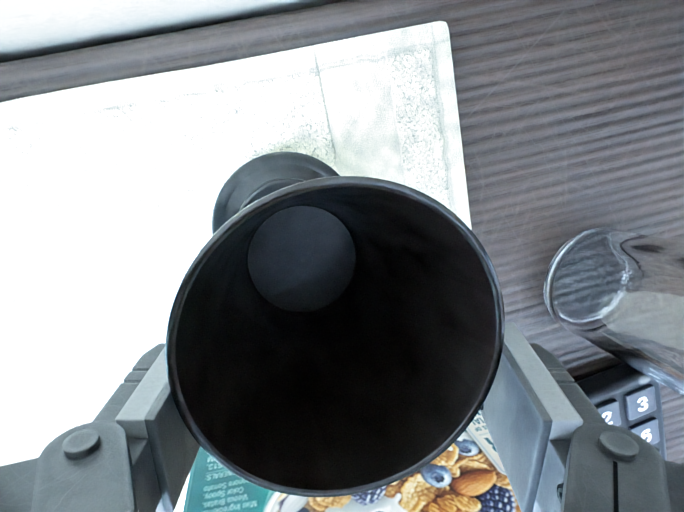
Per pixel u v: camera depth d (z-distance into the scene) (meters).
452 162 0.248
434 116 0.239
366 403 0.119
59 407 0.243
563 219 0.274
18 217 0.215
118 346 0.240
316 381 0.130
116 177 0.219
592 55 0.250
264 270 0.160
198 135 0.220
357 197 0.102
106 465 0.066
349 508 0.192
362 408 0.118
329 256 0.163
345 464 0.102
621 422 0.296
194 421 0.086
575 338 0.299
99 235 0.224
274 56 0.217
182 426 0.089
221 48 0.216
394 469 0.099
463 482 0.200
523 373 0.087
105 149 0.214
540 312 0.288
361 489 0.097
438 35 0.229
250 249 0.157
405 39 0.226
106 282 0.231
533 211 0.269
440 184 0.250
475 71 0.241
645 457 0.066
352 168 0.238
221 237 0.077
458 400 0.101
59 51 0.222
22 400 0.238
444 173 0.248
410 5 0.226
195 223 0.231
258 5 0.217
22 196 0.213
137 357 0.244
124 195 0.221
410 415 0.109
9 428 0.241
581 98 0.256
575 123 0.259
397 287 0.135
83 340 0.236
